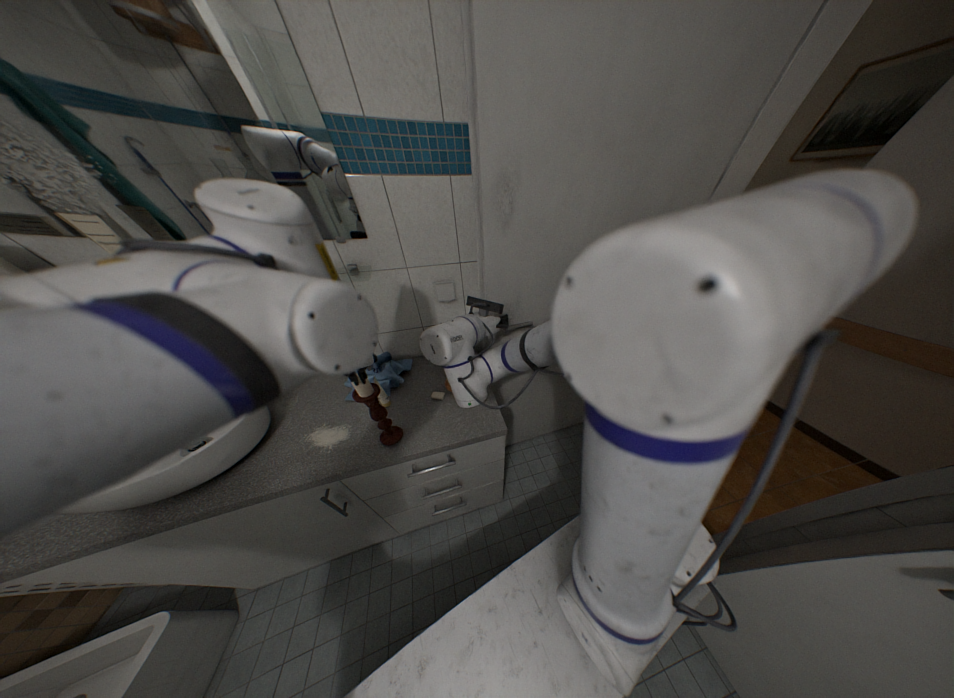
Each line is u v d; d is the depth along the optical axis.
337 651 1.079
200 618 1.037
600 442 0.233
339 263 0.819
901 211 0.178
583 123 0.669
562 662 0.587
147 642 0.925
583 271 0.154
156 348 0.160
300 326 0.215
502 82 0.574
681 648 1.090
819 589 0.663
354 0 0.551
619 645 0.414
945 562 0.507
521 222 0.774
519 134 0.637
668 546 0.261
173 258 0.257
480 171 0.658
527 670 0.579
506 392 1.335
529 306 1.000
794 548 0.908
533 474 1.614
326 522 0.950
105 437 0.146
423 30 0.589
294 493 0.765
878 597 0.585
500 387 1.289
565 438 1.814
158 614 0.968
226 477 0.741
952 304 1.361
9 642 1.047
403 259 0.865
